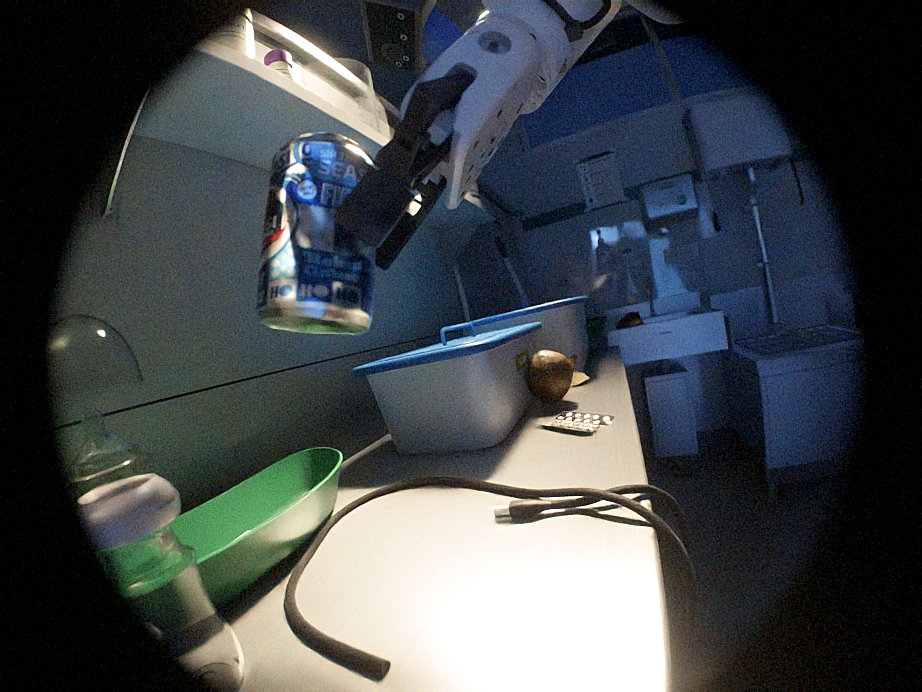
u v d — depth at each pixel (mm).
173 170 366
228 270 422
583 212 1985
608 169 1891
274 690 147
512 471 357
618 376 660
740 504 1419
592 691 123
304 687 149
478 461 404
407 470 426
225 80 301
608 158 1880
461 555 239
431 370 430
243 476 397
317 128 431
